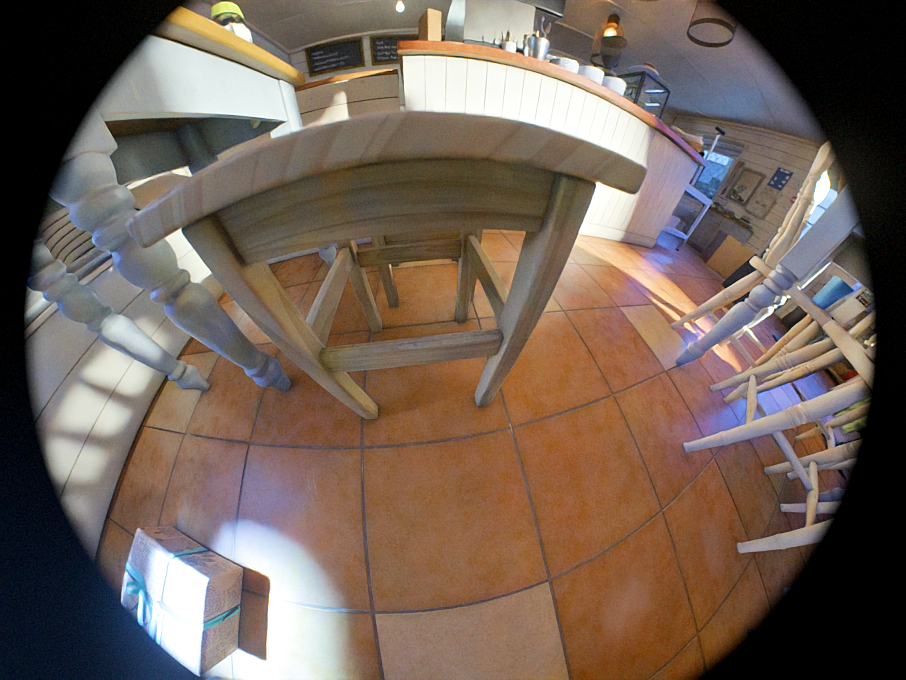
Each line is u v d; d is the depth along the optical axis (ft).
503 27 1.095
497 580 0.644
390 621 0.466
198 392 1.195
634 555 0.595
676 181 2.584
